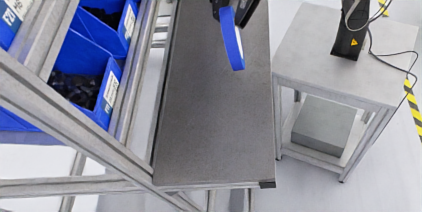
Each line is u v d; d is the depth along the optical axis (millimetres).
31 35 305
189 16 761
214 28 736
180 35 730
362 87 719
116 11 591
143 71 545
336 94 739
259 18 744
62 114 333
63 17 343
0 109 401
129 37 555
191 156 574
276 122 1008
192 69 677
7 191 582
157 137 622
